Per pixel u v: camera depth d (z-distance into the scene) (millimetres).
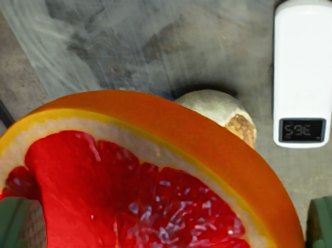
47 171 198
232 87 533
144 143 177
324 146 597
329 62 464
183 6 459
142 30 482
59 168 195
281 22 441
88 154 187
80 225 201
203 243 181
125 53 505
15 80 2038
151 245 191
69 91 549
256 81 524
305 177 645
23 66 1978
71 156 191
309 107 503
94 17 473
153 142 175
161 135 174
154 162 178
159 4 459
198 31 480
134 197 186
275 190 182
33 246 191
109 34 487
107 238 198
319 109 503
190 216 180
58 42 498
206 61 507
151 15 468
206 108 495
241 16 464
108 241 198
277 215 175
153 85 536
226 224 175
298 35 448
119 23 477
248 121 510
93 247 202
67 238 206
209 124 189
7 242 174
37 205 197
